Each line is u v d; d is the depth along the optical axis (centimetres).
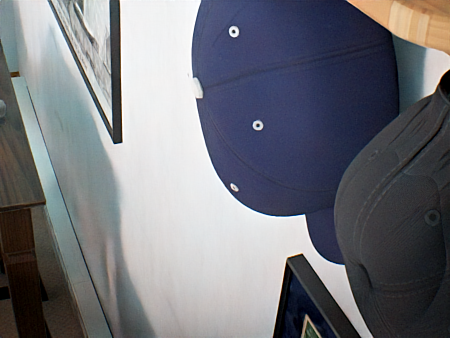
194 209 98.7
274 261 74.0
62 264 211.2
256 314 80.6
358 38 44.3
